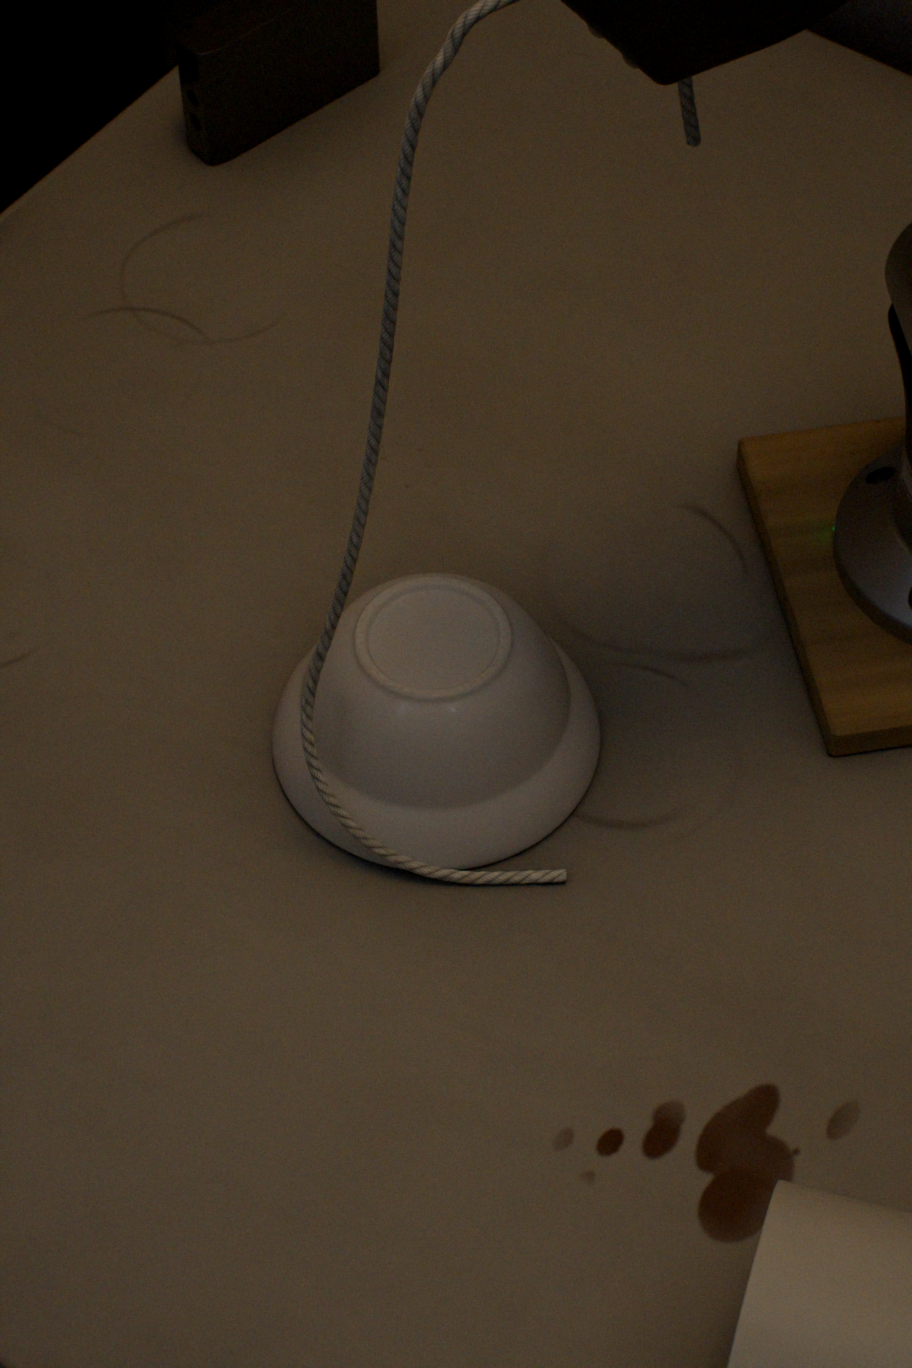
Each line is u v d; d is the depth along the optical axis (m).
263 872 1.013
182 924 1.000
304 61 1.235
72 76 1.705
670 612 1.084
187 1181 0.938
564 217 1.218
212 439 1.141
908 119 1.254
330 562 1.101
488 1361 0.898
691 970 0.986
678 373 1.161
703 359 1.165
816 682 1.044
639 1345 0.901
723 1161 0.940
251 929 0.998
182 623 1.083
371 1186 0.936
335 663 1.003
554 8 1.303
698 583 1.092
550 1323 0.906
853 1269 0.807
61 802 1.033
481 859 1.009
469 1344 0.902
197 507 1.119
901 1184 0.934
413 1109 0.954
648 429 1.142
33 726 1.054
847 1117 0.950
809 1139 0.945
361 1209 0.931
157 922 1.001
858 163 1.237
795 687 1.061
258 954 0.992
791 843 1.018
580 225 1.215
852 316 1.179
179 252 1.207
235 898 1.006
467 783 0.995
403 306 1.186
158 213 1.222
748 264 1.199
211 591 1.093
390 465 1.132
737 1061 0.964
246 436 1.142
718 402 1.150
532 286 1.192
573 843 1.019
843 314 1.180
